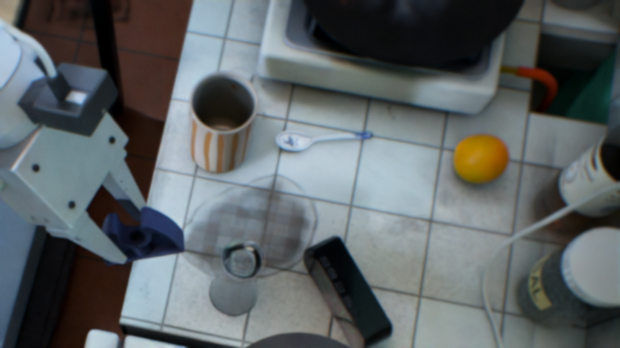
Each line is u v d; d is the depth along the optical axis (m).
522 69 0.972
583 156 0.857
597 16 1.042
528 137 1.002
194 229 0.973
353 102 1.014
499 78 1.022
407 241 0.969
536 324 0.936
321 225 0.974
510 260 0.964
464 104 0.971
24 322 1.650
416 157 0.996
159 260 0.964
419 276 0.958
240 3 1.049
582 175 0.851
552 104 1.213
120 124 1.926
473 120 1.008
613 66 1.038
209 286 0.955
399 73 0.946
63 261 1.696
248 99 0.908
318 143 1.000
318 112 1.011
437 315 0.946
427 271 0.960
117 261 0.672
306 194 0.984
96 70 0.498
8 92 0.524
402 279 0.957
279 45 0.955
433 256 0.965
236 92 0.919
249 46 1.034
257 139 1.002
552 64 1.097
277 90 1.018
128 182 0.656
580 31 1.038
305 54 0.952
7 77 0.521
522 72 0.973
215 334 0.941
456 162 0.956
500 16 0.920
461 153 0.946
